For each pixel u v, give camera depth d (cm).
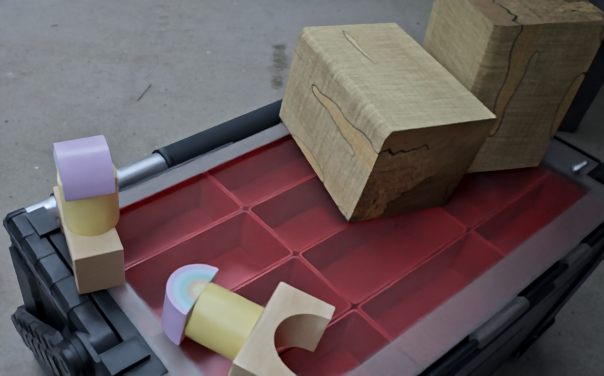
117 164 88.8
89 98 102.6
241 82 105.9
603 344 63.6
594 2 85.5
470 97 42.2
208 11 128.3
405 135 39.5
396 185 43.8
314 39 47.2
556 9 40.9
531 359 62.6
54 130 95.6
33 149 91.9
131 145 92.3
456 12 44.8
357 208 44.8
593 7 40.8
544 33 40.1
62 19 126.4
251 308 35.4
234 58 112.5
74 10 129.7
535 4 41.6
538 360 62.4
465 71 44.5
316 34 47.7
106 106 100.6
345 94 43.3
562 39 40.5
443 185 45.4
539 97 44.5
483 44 41.5
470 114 40.6
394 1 132.5
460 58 45.0
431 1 132.7
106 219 38.3
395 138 39.5
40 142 93.2
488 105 44.9
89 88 105.0
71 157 35.2
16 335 66.3
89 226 38.2
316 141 49.1
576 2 41.5
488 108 45.1
